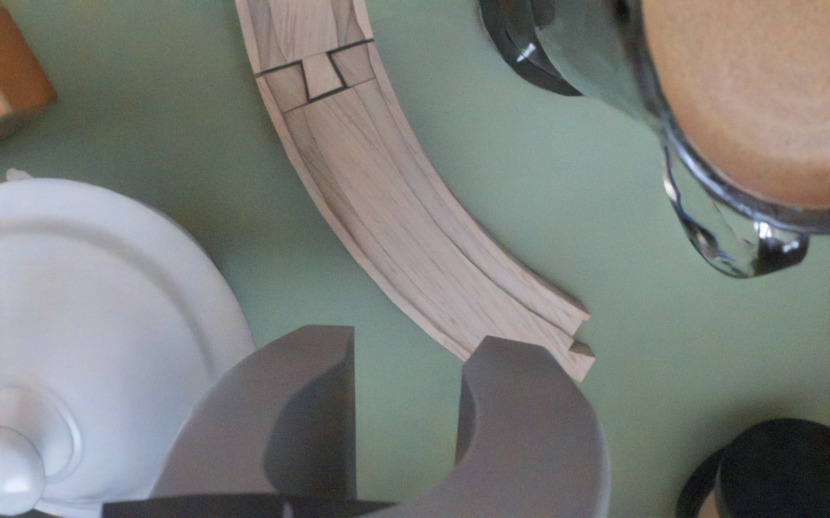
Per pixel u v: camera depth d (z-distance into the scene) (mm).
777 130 110
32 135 239
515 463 117
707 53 106
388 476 294
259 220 255
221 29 233
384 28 237
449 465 295
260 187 251
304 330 172
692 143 106
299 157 237
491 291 257
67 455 160
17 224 170
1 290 161
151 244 177
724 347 286
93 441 162
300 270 262
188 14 230
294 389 138
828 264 278
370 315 270
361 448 289
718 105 108
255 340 270
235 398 133
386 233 247
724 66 106
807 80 108
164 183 248
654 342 283
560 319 266
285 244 259
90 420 161
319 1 221
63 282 165
